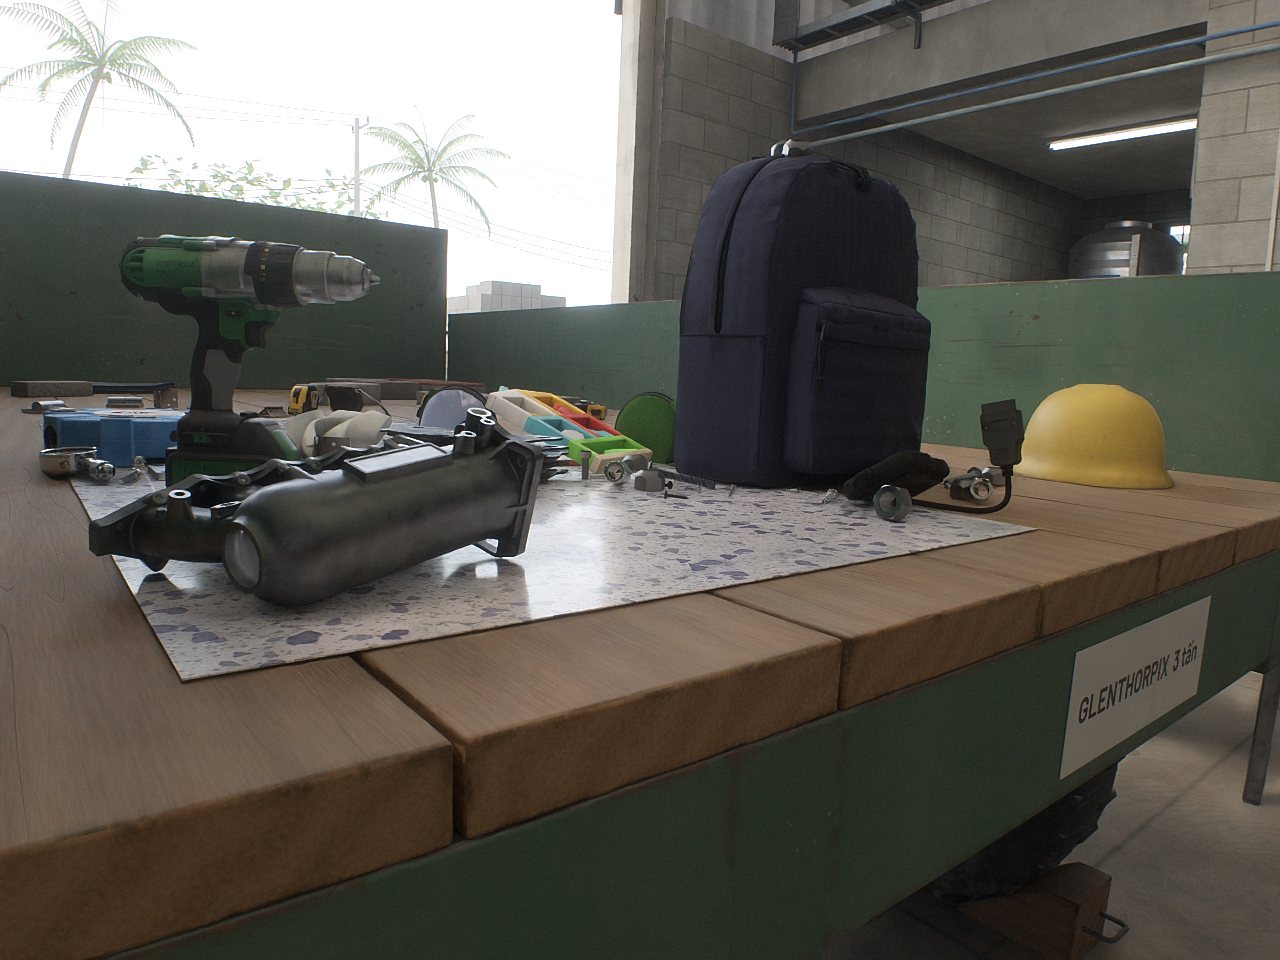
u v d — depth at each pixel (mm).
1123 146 6599
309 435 957
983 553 642
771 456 933
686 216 5247
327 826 259
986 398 1693
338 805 261
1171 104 5545
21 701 295
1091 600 603
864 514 792
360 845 267
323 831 258
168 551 445
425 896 285
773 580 530
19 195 2610
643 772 342
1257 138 3590
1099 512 885
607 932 341
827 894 439
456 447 496
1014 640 533
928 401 1799
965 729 509
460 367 3531
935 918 1524
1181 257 7359
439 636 389
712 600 478
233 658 345
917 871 496
